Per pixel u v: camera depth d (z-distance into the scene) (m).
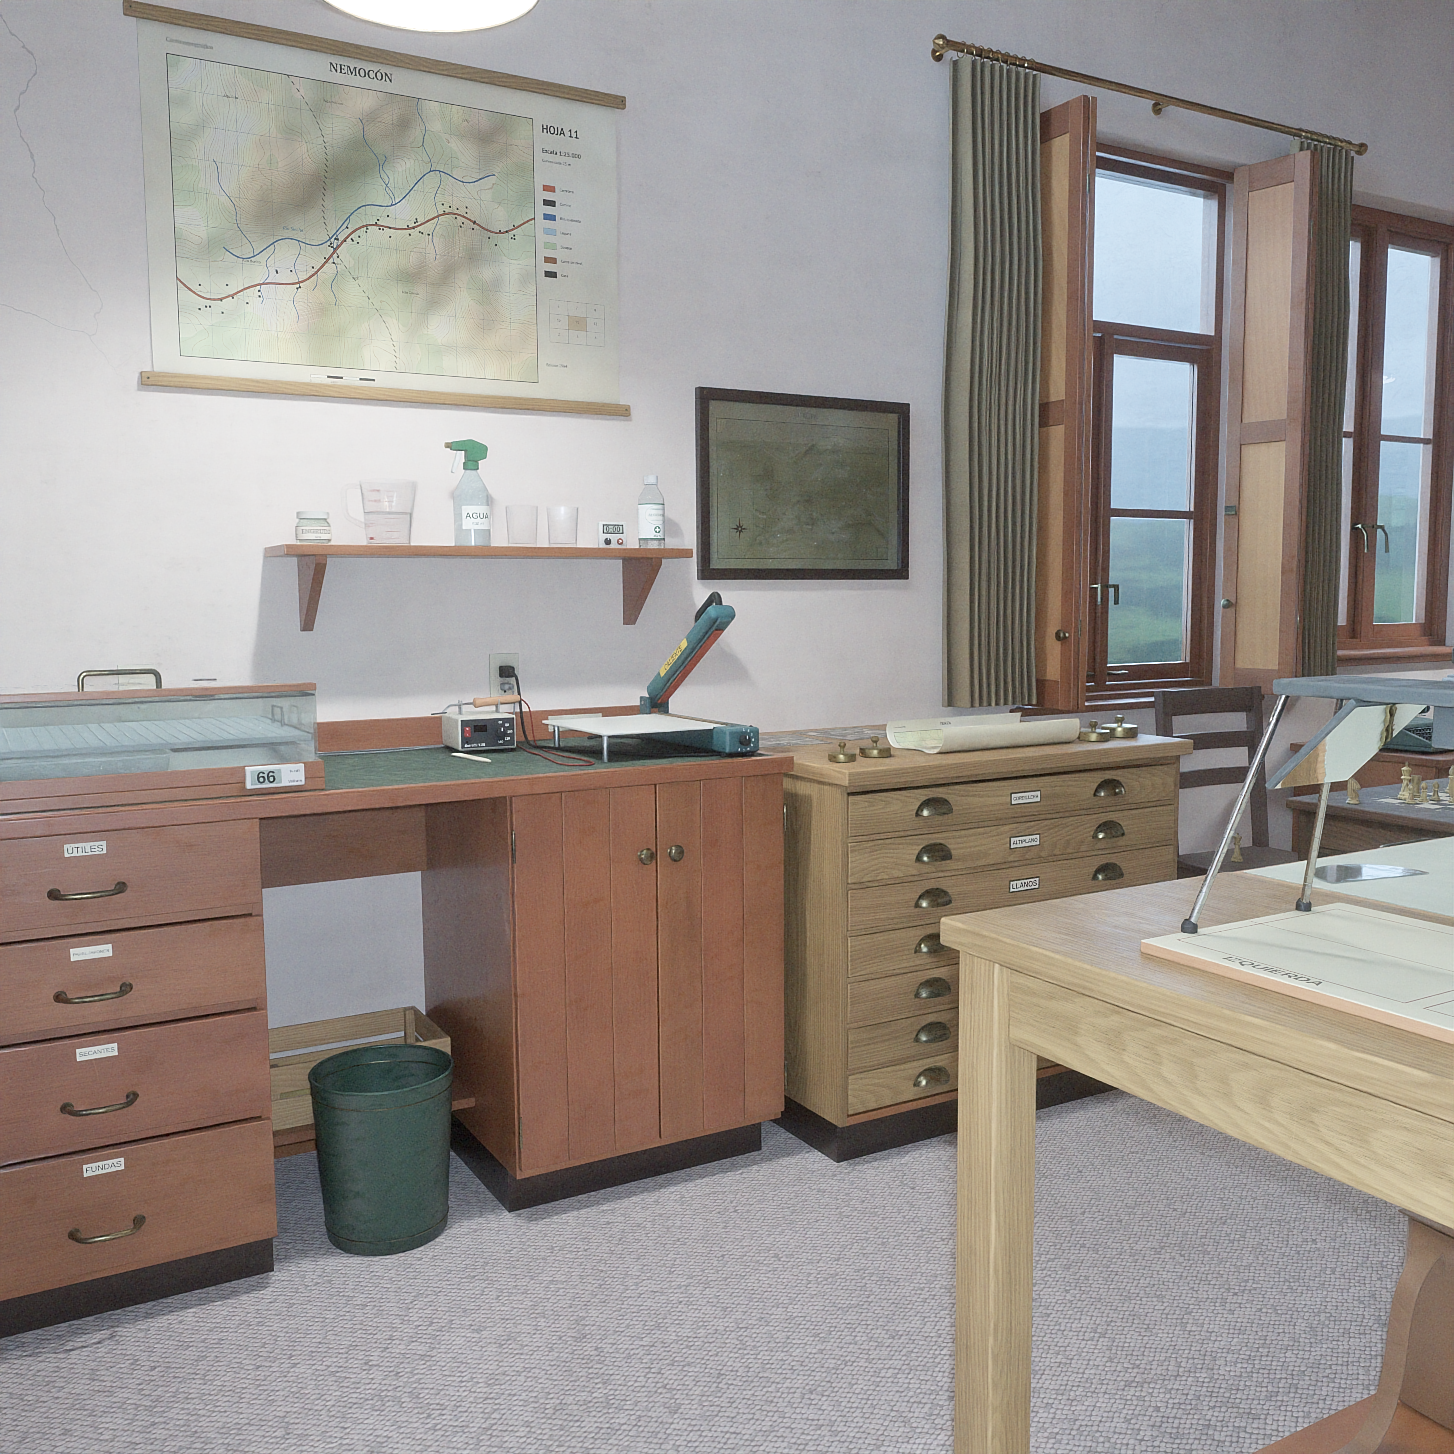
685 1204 2.736
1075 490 3.744
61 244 2.626
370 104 2.891
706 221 3.324
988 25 3.706
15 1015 2.159
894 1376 2.129
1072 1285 2.404
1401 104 4.617
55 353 2.637
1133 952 1.279
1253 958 1.211
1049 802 3.092
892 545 3.684
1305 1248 2.532
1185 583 4.599
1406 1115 0.998
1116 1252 2.523
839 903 2.826
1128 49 3.970
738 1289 2.400
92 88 2.629
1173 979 1.189
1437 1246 1.603
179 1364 2.175
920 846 2.912
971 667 3.749
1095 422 4.292
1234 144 4.226
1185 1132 3.080
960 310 3.646
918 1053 2.960
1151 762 3.254
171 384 2.730
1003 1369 1.418
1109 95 3.948
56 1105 2.201
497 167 3.042
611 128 3.172
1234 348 4.328
